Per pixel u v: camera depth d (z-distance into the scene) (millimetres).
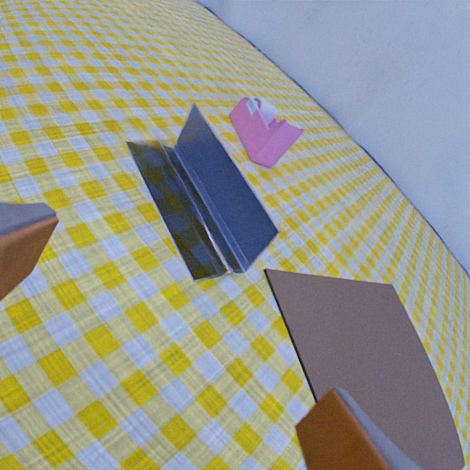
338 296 379
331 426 66
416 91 809
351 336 347
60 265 217
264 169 473
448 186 829
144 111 392
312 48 911
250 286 313
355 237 512
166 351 225
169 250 284
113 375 193
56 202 244
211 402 219
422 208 877
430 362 415
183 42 635
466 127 760
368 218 595
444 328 520
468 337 573
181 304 257
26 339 173
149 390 200
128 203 289
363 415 65
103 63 410
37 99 297
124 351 208
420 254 660
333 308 359
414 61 778
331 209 522
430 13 717
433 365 423
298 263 380
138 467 164
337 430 64
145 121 380
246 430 219
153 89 439
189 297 266
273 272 338
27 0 416
